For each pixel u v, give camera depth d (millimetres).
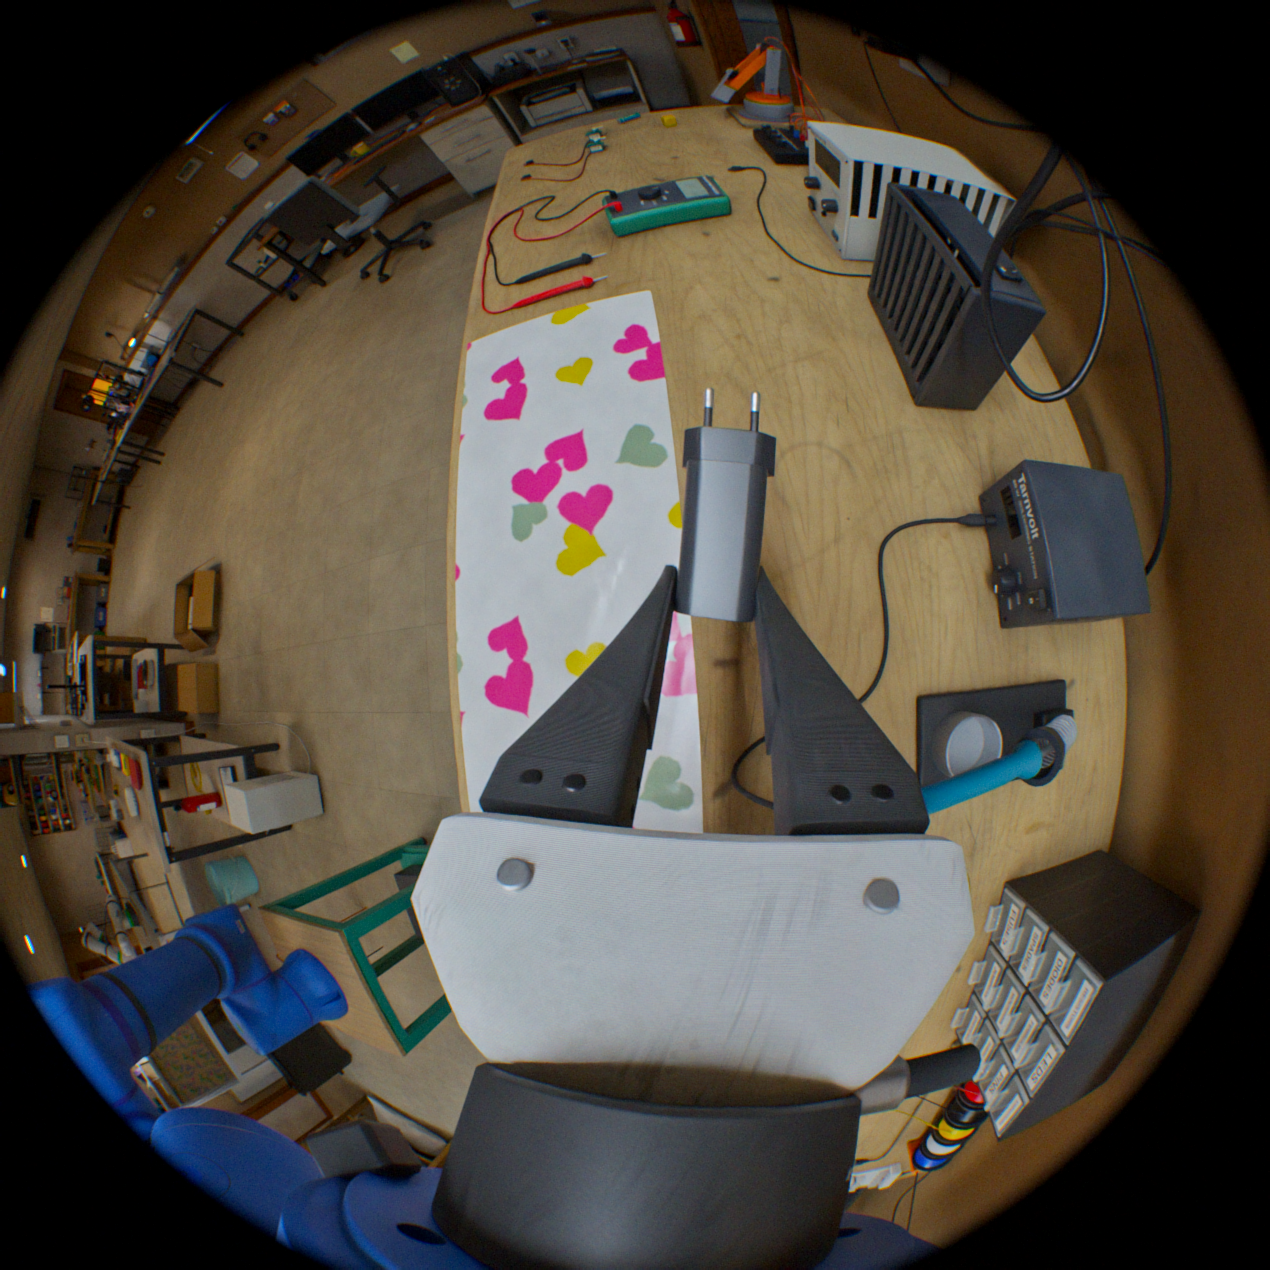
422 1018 775
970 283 141
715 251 346
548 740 97
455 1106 1515
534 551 389
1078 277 120
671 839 66
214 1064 1120
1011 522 236
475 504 408
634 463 366
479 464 409
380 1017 655
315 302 1977
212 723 2021
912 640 303
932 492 296
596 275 383
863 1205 296
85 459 2540
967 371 224
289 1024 519
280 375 1982
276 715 1770
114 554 3564
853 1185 229
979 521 263
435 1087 1546
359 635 1592
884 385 305
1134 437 157
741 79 212
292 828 1747
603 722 100
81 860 2482
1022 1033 146
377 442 1615
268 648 1798
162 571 2471
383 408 1622
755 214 331
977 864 275
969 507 286
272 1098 1549
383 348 1665
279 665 1763
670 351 359
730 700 342
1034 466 196
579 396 382
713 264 347
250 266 1751
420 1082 1578
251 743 1854
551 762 91
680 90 1019
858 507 315
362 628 1588
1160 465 133
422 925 59
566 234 398
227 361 2433
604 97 1049
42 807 1944
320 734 1661
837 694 100
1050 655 261
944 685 294
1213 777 88
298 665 1713
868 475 312
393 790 1533
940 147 122
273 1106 1486
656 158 366
